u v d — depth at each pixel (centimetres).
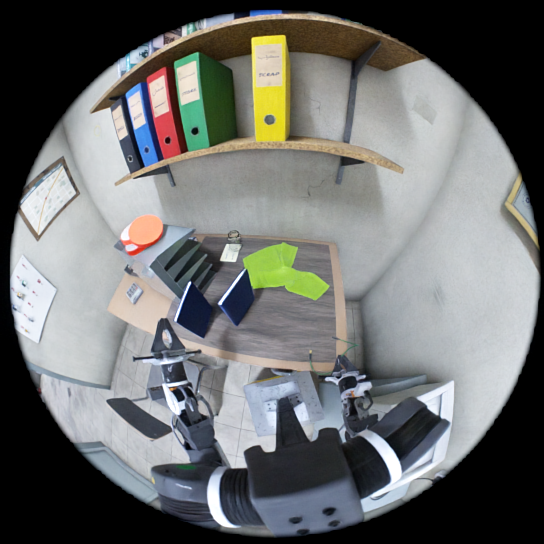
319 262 80.1
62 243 42.2
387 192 56.5
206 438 18.0
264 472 7.2
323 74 21.3
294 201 72.0
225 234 94.4
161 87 12.6
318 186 63.4
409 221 64.9
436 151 29.1
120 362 97.5
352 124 36.5
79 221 56.7
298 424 24.7
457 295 36.2
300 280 73.2
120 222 89.6
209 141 30.6
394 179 50.0
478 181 16.7
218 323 61.2
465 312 30.0
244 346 55.9
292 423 27.8
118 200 70.7
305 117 38.4
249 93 31.0
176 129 26.0
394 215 65.3
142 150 28.6
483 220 19.9
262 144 31.1
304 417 55.9
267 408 59.2
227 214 82.8
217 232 95.0
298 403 60.1
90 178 47.6
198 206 78.9
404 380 43.6
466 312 29.5
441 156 29.4
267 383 68.8
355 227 78.1
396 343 76.2
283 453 11.1
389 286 97.1
